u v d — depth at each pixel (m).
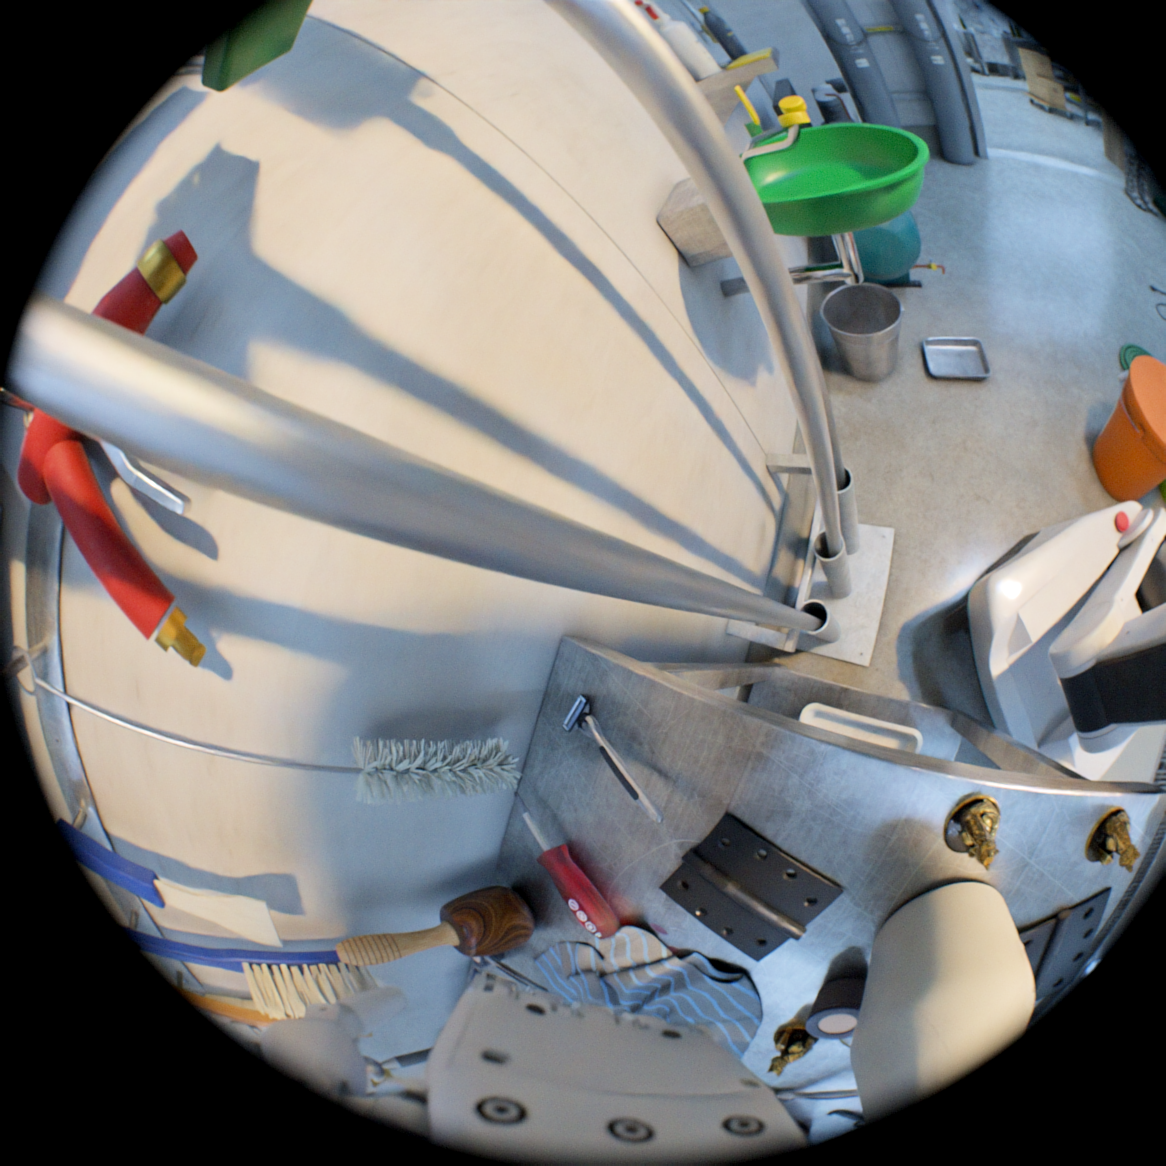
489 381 0.274
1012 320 0.682
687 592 0.182
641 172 0.357
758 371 0.698
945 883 0.095
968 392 0.803
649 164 0.365
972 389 0.793
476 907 0.228
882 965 0.064
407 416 0.227
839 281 1.229
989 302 0.751
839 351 1.052
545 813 0.306
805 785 0.191
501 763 0.268
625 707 0.299
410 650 0.248
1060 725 0.278
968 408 0.798
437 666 0.267
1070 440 0.520
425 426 0.240
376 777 0.181
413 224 0.187
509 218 0.247
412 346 0.218
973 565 0.709
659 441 0.459
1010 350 0.693
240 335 0.119
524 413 0.305
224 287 0.097
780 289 0.156
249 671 0.147
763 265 0.144
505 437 0.295
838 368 1.146
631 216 0.360
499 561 0.102
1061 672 0.242
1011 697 0.376
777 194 0.362
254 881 0.096
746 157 0.273
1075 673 0.209
